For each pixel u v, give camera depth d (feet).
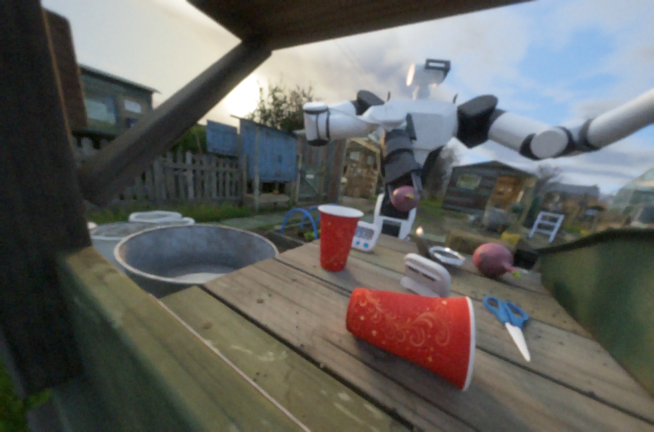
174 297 0.815
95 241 2.323
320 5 0.580
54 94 0.375
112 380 0.337
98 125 10.521
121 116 10.877
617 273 0.857
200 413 0.194
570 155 1.760
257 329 0.719
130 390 0.282
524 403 0.597
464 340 0.524
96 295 0.321
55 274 0.431
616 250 0.879
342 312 0.874
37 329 0.429
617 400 0.649
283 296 0.922
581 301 1.031
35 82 0.356
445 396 0.584
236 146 13.341
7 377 2.813
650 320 0.702
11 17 0.324
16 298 0.397
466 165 30.812
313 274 1.156
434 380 0.627
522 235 20.057
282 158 14.438
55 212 0.410
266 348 0.651
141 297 0.330
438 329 0.563
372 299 0.688
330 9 0.589
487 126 2.279
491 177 29.943
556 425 0.550
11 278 0.386
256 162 12.816
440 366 0.556
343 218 1.083
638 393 0.686
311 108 2.129
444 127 2.353
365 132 2.159
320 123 2.161
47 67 0.362
